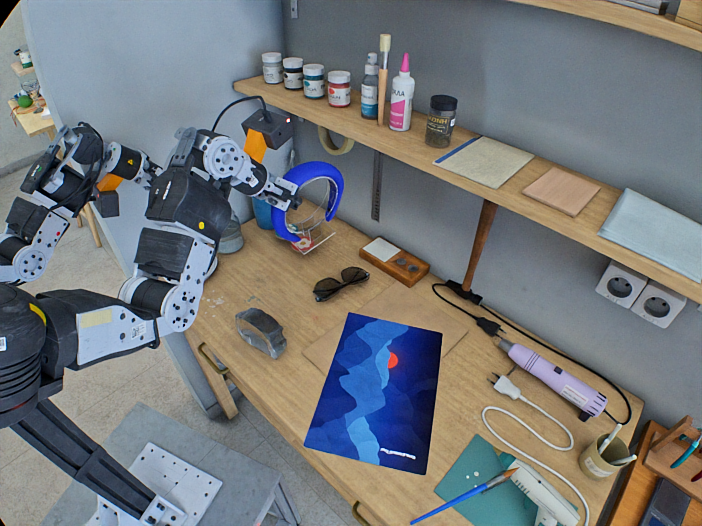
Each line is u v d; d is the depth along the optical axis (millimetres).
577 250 669
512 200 526
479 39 598
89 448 552
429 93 713
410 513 564
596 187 553
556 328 785
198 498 798
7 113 2500
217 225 515
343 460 619
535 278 761
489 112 653
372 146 654
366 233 1064
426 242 920
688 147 475
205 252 489
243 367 738
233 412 1418
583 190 544
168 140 810
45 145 2565
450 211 823
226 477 846
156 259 454
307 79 748
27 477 1176
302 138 1045
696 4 292
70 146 576
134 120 733
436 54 662
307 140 1034
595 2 343
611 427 674
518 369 763
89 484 553
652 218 491
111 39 625
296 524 1161
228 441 1365
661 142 496
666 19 321
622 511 582
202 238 500
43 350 312
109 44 627
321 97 783
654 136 499
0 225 2225
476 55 615
